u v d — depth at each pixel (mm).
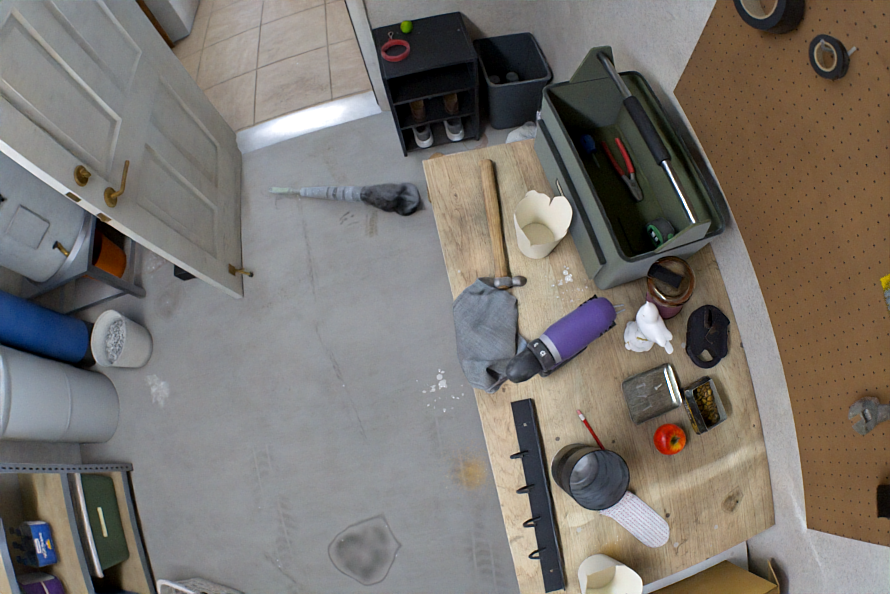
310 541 1604
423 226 1943
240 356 1838
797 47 456
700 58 726
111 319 1742
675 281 750
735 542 749
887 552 370
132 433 1764
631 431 846
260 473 1693
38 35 645
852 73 367
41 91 703
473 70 1585
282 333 1855
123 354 1640
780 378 740
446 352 1790
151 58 1265
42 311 1488
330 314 1863
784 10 392
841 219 481
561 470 729
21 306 1335
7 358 1118
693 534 768
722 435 823
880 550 389
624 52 1081
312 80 2237
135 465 1718
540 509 814
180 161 1489
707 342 856
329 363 1807
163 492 1679
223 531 1623
